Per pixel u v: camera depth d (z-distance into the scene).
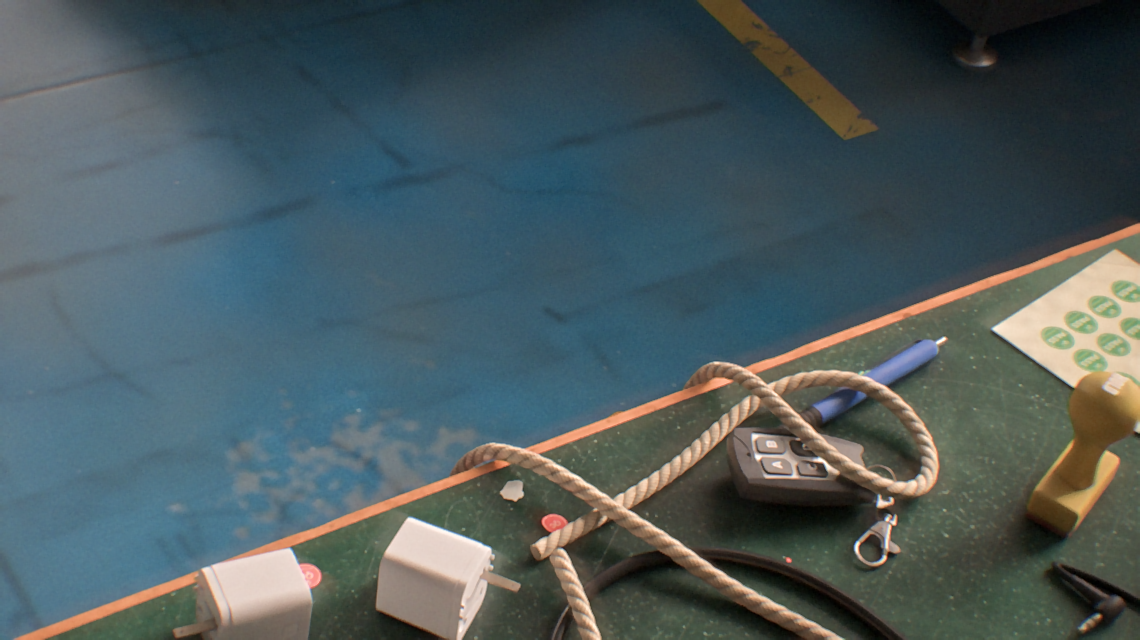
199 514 1.811
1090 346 1.035
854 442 0.966
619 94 2.324
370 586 0.869
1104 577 0.925
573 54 2.368
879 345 1.017
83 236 2.047
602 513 0.903
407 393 1.947
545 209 2.165
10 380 1.898
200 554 1.779
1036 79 2.442
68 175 2.110
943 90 2.405
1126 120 2.404
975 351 1.022
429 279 2.065
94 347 1.940
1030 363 1.021
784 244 2.172
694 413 0.967
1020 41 2.495
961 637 0.890
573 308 2.060
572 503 0.917
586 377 1.992
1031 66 2.460
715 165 2.254
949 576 0.914
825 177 2.262
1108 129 2.387
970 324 1.036
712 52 2.404
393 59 2.319
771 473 0.917
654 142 2.270
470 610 0.855
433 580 0.834
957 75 2.430
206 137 2.180
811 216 2.211
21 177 2.098
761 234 2.179
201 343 1.961
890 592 0.903
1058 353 1.028
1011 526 0.940
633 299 2.081
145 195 2.102
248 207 2.109
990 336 1.032
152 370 1.928
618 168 2.229
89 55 2.254
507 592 0.876
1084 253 1.087
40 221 2.055
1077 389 0.914
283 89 2.255
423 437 1.909
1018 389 1.006
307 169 2.163
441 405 1.941
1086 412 0.908
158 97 2.218
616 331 2.044
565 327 2.039
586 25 2.412
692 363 2.024
